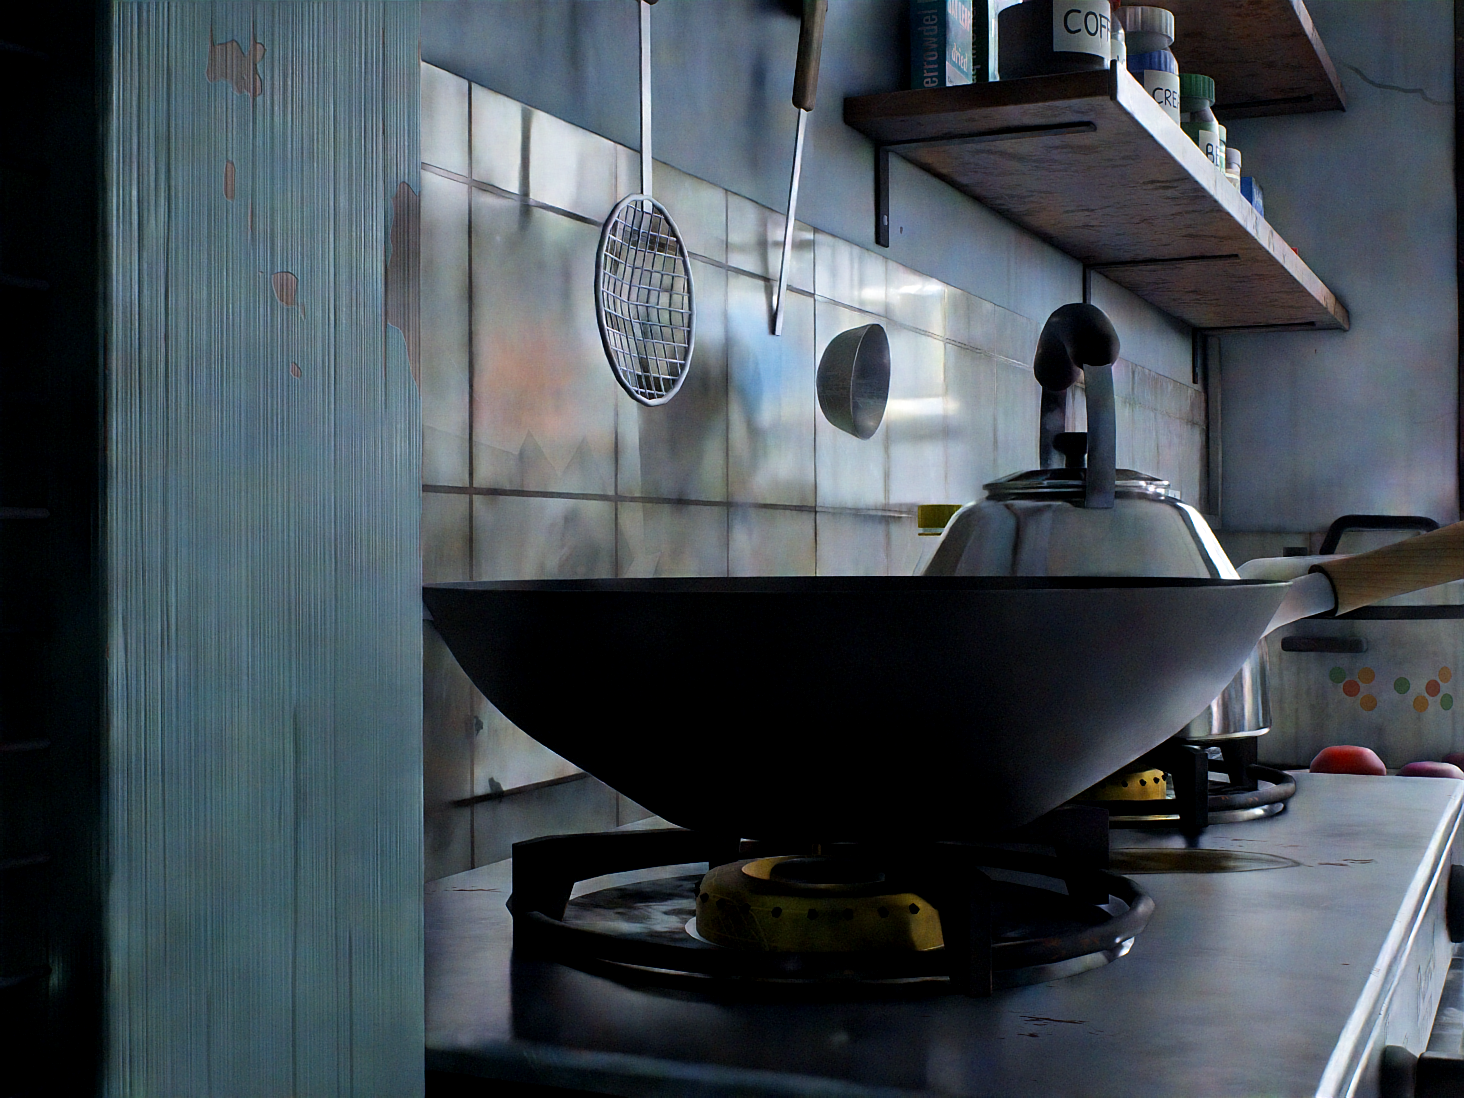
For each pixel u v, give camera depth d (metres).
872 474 1.411
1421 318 2.638
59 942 0.225
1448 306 2.623
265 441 0.250
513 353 0.932
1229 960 0.592
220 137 0.242
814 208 1.328
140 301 0.228
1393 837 0.841
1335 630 1.724
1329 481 2.690
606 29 1.041
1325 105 2.656
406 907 0.280
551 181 0.968
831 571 1.331
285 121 0.255
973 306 1.654
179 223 0.235
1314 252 2.699
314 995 0.259
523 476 0.940
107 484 0.224
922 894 0.568
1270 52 2.372
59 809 0.225
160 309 0.232
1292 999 0.539
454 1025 0.515
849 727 0.523
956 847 0.735
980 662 0.511
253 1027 0.247
